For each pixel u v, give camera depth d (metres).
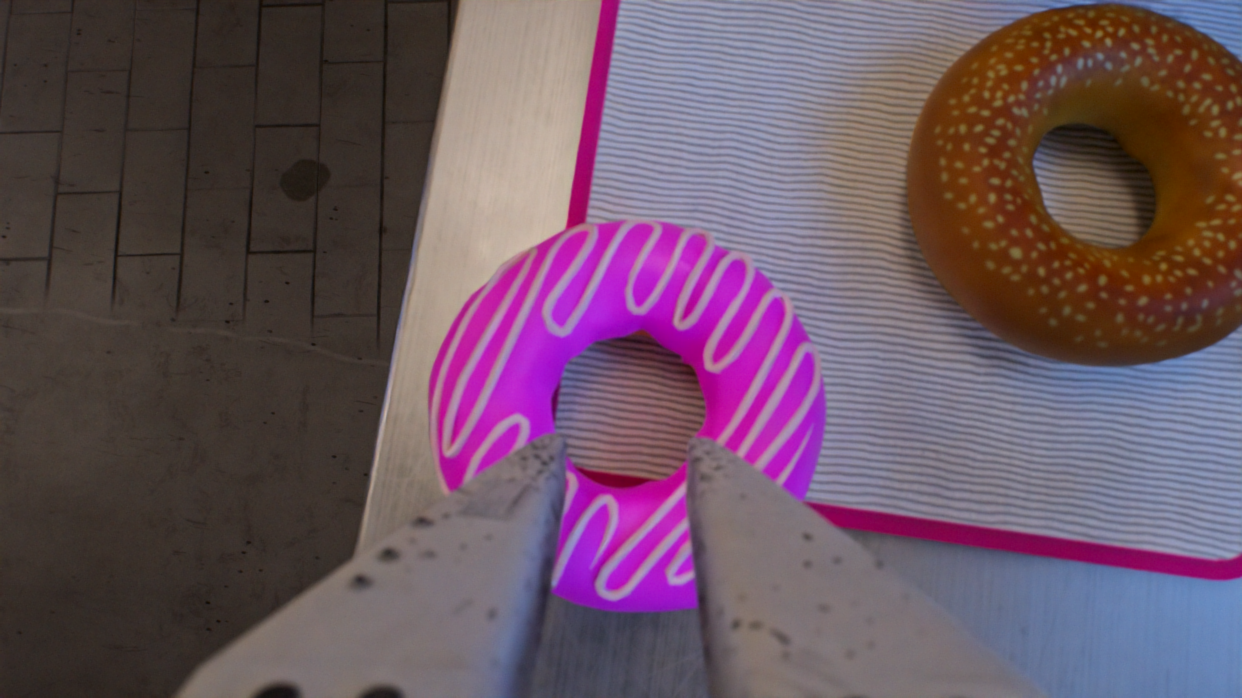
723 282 0.196
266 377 1.141
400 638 0.086
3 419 1.135
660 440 0.225
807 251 0.233
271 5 1.229
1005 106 0.204
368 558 0.105
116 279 1.164
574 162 0.242
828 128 0.239
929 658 0.085
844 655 0.085
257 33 1.221
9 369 1.146
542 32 0.248
